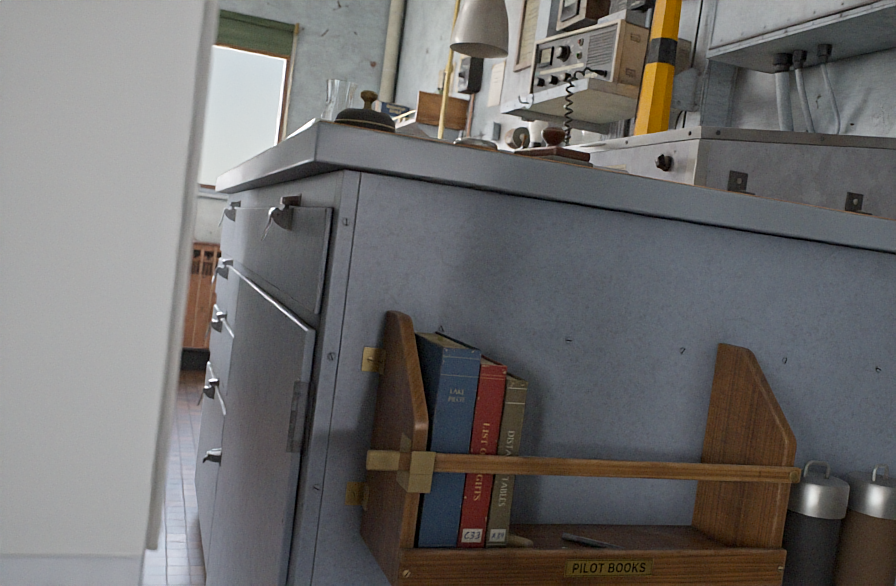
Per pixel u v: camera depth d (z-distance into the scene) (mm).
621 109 2196
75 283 381
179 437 3289
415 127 3815
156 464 406
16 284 374
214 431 2042
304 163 963
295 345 1041
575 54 2084
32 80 368
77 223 379
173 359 404
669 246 1091
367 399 977
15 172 369
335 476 973
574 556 898
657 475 925
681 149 1127
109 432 392
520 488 1054
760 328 1152
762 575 985
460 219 992
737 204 1088
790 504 1092
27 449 382
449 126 3688
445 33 4136
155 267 392
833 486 1071
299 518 977
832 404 1207
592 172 1014
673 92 1951
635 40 1960
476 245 1002
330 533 978
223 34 4606
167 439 407
